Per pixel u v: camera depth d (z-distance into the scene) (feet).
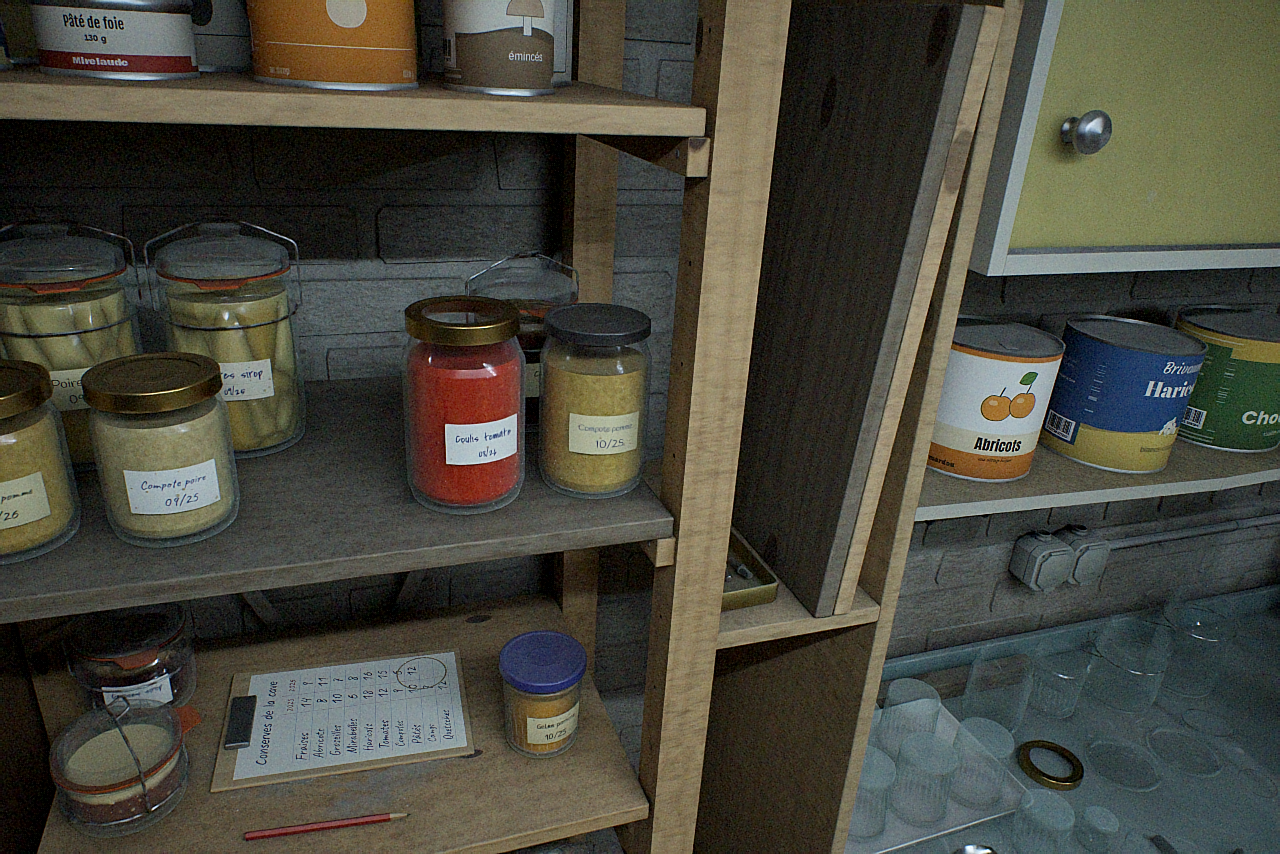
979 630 4.784
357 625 3.395
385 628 3.388
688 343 2.119
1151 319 4.268
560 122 1.788
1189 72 2.468
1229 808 3.982
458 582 3.588
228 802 2.597
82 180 2.611
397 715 2.944
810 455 2.651
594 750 2.870
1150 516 4.890
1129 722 4.470
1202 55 2.460
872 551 2.754
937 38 2.097
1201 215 2.697
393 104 1.674
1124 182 2.549
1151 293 4.201
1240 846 3.789
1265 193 2.747
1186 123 2.537
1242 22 2.459
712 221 1.965
